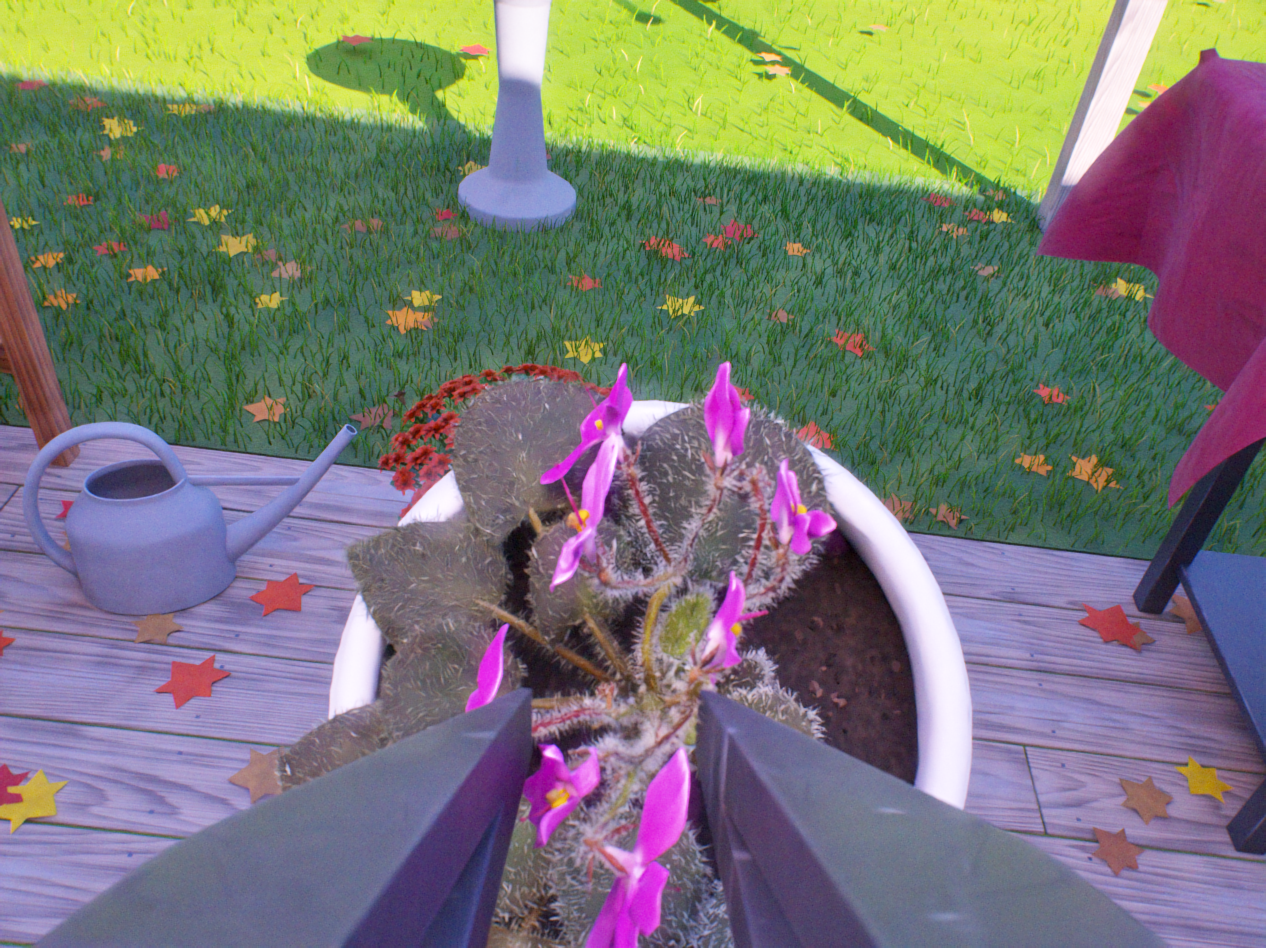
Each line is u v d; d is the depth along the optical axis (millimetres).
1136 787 1523
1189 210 1203
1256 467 2119
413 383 2106
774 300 2498
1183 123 1255
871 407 2197
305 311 2267
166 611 1594
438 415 1533
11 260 1596
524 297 2342
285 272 2374
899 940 72
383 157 2886
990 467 2046
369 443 1922
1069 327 2533
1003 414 2216
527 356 2125
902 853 87
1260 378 957
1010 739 1573
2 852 1293
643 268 2555
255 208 2595
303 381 2011
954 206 3001
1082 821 1475
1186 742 1601
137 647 1547
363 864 83
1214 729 1626
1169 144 1282
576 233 2659
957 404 2235
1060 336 2477
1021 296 2600
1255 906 1402
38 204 2489
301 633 1596
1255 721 1486
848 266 2664
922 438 2128
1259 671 1560
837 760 111
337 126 3011
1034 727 1594
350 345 2186
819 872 85
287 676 1533
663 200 2852
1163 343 1215
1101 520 1985
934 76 3828
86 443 1877
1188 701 1664
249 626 1597
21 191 2543
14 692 1469
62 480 1800
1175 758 1576
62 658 1520
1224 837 1479
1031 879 82
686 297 2469
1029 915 76
